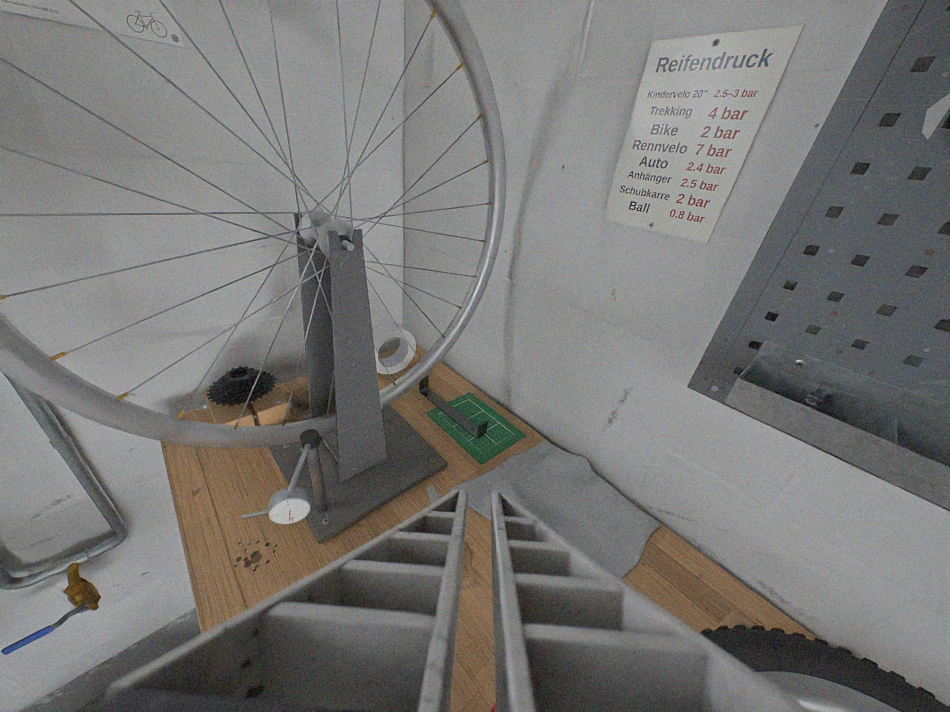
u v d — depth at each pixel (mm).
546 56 536
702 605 485
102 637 897
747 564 522
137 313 657
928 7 279
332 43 671
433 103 737
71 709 927
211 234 678
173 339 714
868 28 315
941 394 328
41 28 462
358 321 468
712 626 464
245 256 733
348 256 419
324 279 524
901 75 297
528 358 738
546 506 593
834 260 356
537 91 561
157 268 648
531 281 676
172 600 987
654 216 482
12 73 463
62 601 795
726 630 386
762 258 397
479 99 498
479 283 664
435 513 79
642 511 605
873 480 396
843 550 434
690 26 404
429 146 782
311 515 530
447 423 747
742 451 486
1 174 491
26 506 675
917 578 391
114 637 920
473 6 605
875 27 300
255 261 749
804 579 472
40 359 321
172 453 617
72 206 547
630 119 472
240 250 721
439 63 695
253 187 689
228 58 588
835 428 334
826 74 340
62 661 856
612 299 564
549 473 640
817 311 375
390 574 55
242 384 653
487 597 468
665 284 500
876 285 339
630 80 463
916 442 347
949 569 371
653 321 526
